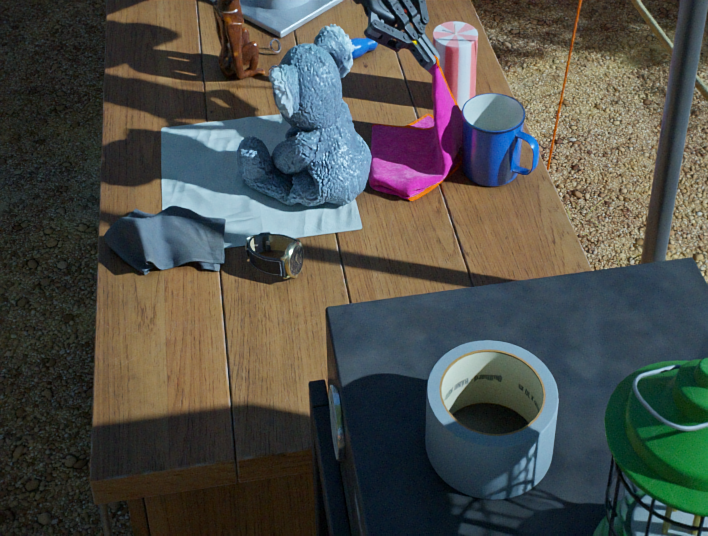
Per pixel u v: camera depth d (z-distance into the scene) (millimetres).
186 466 1253
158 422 1300
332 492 965
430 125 1720
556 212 1566
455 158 1641
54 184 3006
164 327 1414
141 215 1571
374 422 913
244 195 1606
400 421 913
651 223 1336
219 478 1269
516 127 1563
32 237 2846
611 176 2982
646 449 697
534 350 968
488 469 836
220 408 1313
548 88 3297
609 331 983
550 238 1525
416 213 1570
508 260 1494
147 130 1732
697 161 3022
